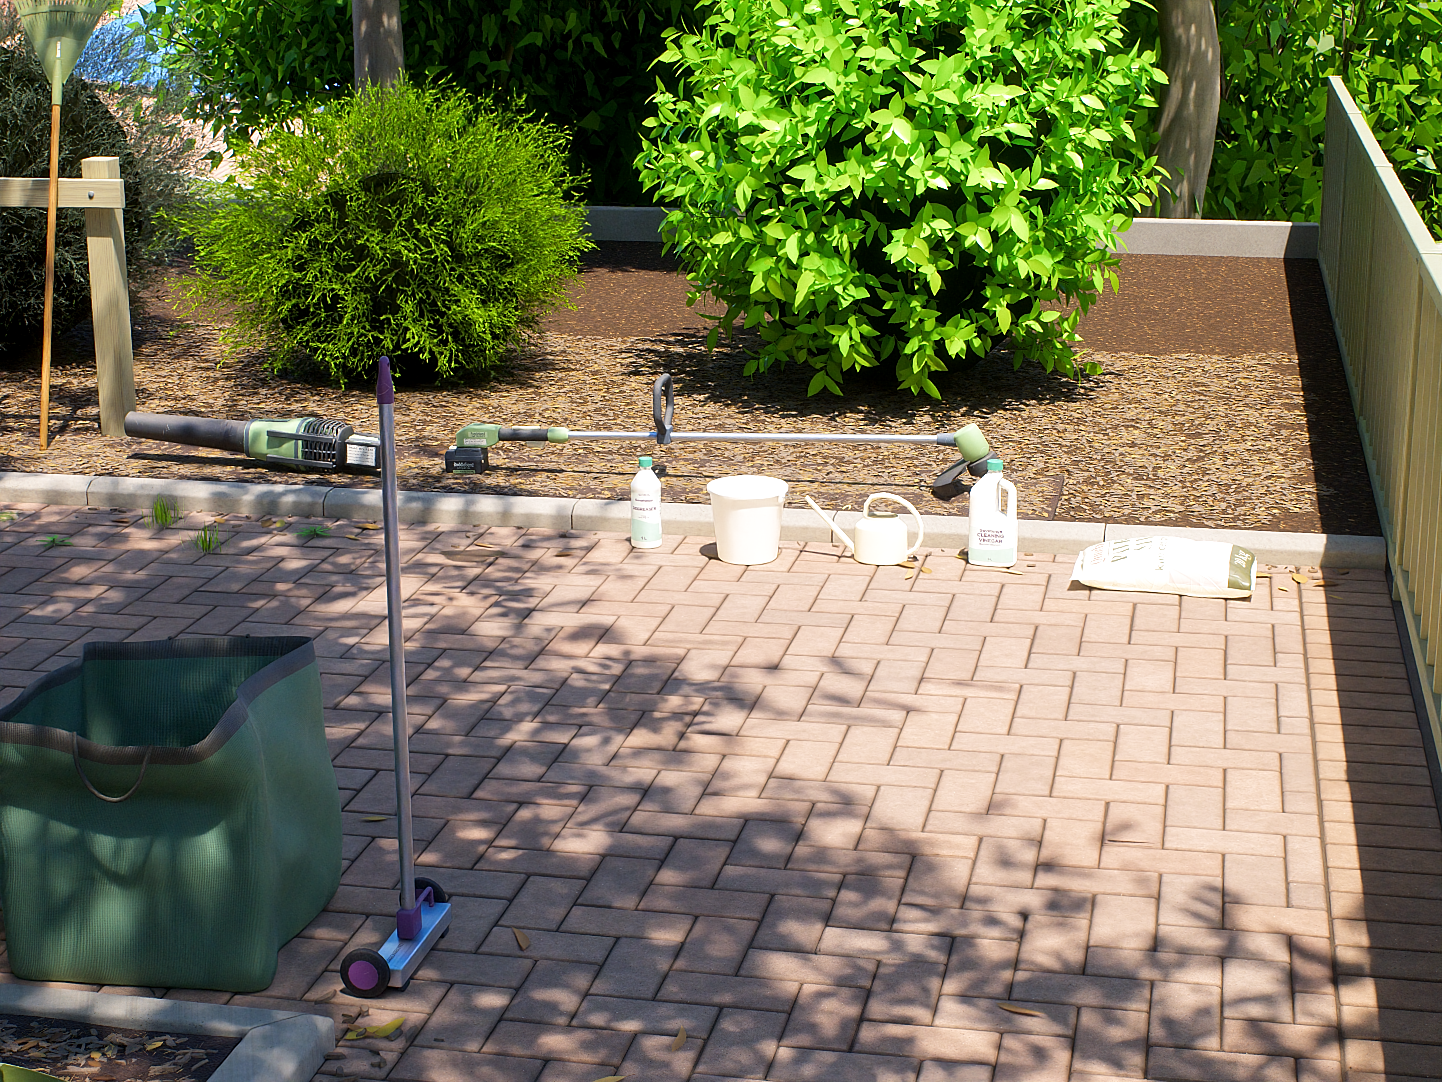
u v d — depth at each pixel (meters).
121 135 8.865
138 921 3.927
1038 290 8.050
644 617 5.940
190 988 3.941
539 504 6.789
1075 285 8.215
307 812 4.137
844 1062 3.686
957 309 8.010
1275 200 15.710
